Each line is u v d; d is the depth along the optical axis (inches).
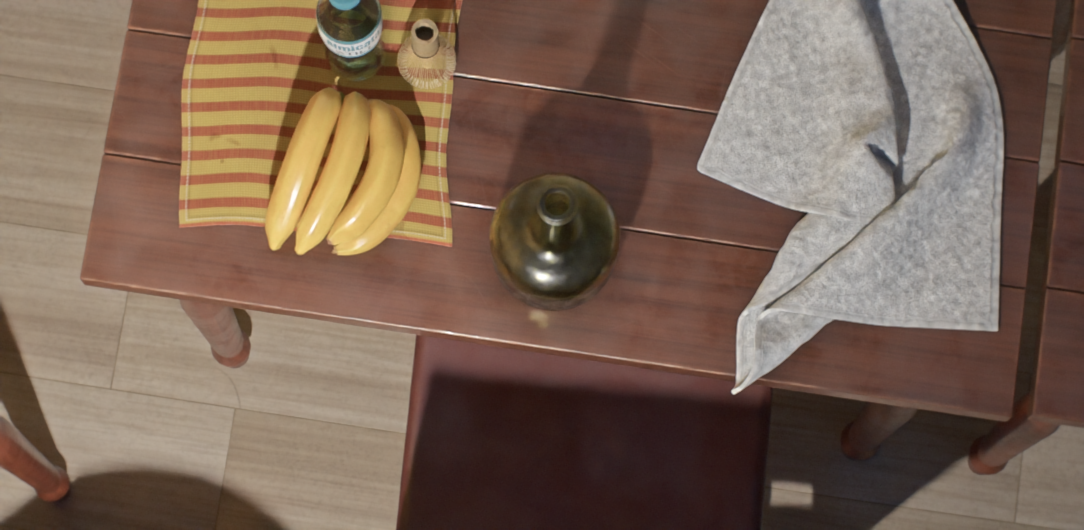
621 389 117.05
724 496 116.09
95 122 138.16
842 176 105.63
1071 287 106.10
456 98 107.53
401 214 105.36
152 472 134.31
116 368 135.43
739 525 115.83
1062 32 128.51
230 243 106.18
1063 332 105.71
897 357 105.44
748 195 106.78
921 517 134.16
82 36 139.15
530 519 115.81
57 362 135.46
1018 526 134.10
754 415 116.86
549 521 115.79
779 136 107.14
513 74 107.76
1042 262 137.01
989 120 107.25
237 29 108.04
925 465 134.73
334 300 105.73
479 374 117.14
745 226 106.51
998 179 106.85
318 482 134.28
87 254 106.04
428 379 117.07
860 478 134.56
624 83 107.72
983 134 107.05
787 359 105.38
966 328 105.54
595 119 107.39
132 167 106.81
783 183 106.68
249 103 107.38
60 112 138.26
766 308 105.63
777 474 134.57
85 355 135.55
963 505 134.31
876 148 105.93
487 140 107.17
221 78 107.59
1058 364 105.43
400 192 105.22
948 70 107.76
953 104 106.95
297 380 135.38
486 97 107.55
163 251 106.09
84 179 137.51
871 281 105.34
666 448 116.52
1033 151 107.28
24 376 135.34
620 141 107.21
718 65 107.92
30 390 135.14
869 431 124.93
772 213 106.64
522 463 116.32
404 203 105.31
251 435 134.76
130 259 106.01
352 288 105.84
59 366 135.41
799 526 134.02
